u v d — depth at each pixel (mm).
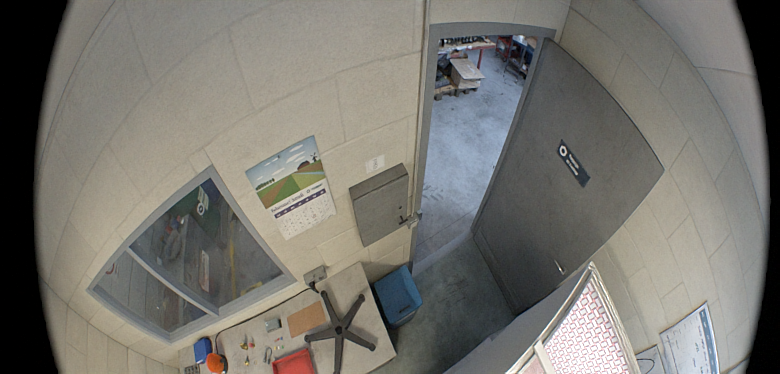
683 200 472
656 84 524
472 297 2346
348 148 880
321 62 600
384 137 946
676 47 302
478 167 3311
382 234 1300
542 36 991
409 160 1134
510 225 1957
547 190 1427
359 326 1316
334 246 1269
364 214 1082
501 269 2262
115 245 325
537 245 1656
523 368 600
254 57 469
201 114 448
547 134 1295
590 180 1038
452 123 3813
